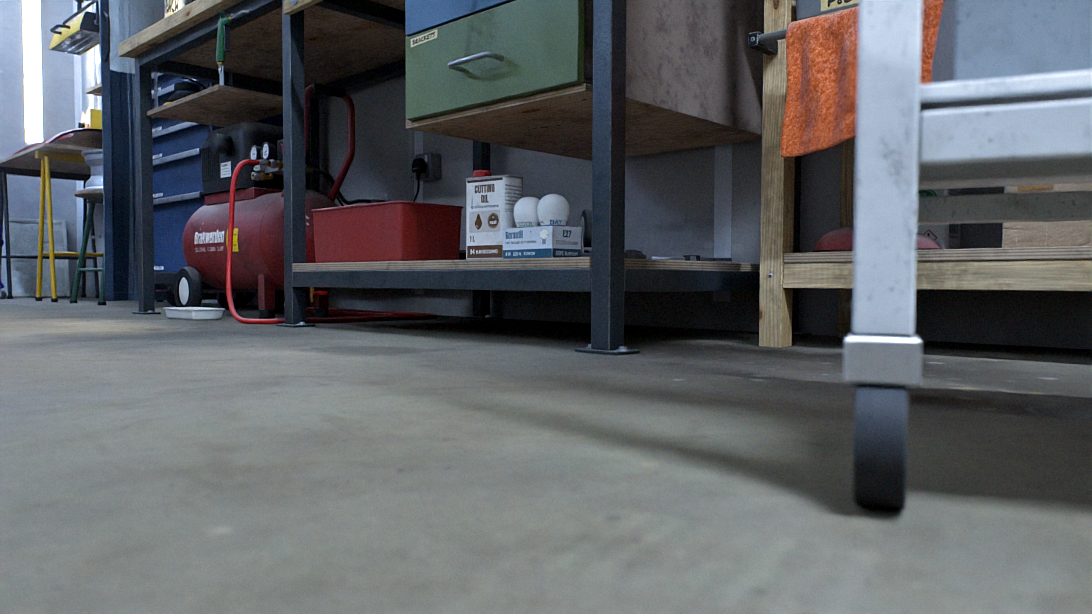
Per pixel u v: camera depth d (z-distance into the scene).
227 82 2.850
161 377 0.955
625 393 0.838
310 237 2.270
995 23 0.448
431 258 1.771
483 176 1.592
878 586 0.309
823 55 1.280
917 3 0.393
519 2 1.387
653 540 0.363
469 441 0.584
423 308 2.760
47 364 1.093
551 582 0.312
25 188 5.005
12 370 1.020
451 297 2.654
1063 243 1.137
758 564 0.333
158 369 1.039
